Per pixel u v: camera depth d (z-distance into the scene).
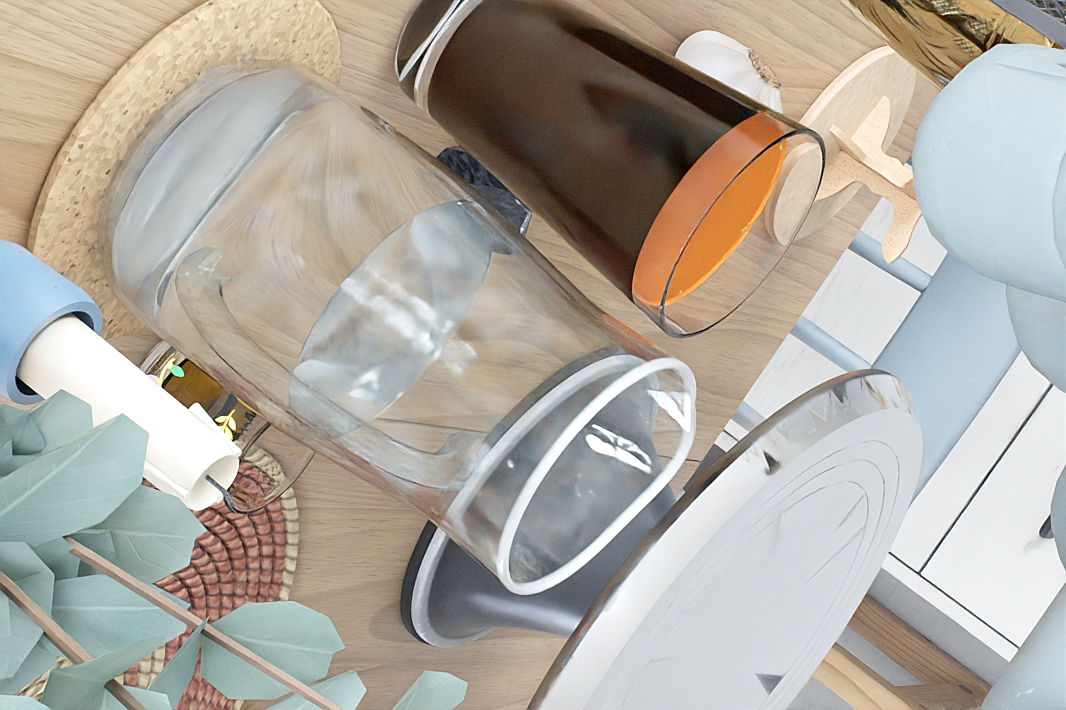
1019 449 3.431
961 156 0.175
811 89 1.442
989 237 0.175
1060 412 3.416
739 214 1.100
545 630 1.442
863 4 1.183
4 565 0.593
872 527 1.473
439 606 1.430
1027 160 0.171
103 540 0.616
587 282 1.373
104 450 0.576
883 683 3.638
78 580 0.605
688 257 1.086
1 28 0.918
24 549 0.593
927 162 0.178
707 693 1.425
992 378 1.783
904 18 1.167
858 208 1.589
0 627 0.568
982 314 1.783
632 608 1.287
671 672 1.363
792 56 1.400
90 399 0.773
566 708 1.297
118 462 0.580
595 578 1.406
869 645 4.109
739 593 1.371
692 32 1.300
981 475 3.446
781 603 1.431
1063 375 0.204
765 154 1.085
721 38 1.290
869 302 3.518
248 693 0.604
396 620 1.436
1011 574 3.423
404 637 1.456
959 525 3.452
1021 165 0.171
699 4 1.289
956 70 1.158
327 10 1.057
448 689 0.566
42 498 0.582
